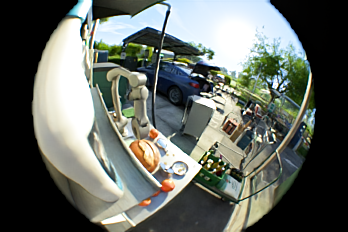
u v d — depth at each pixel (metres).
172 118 2.742
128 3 0.394
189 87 3.005
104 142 0.169
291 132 0.646
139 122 0.466
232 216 0.540
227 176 0.974
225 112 4.110
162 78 3.676
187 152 1.754
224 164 0.995
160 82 3.794
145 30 3.488
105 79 0.843
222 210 0.687
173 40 4.959
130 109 1.039
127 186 0.108
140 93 0.452
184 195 0.960
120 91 1.055
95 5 0.283
